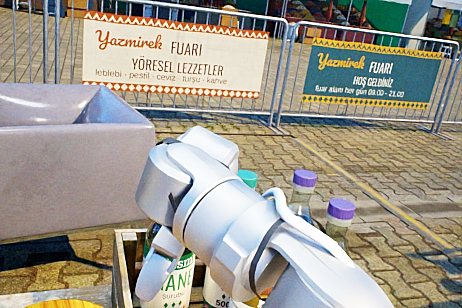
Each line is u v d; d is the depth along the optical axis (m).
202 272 0.749
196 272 0.746
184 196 0.300
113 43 3.860
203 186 0.287
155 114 4.565
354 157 4.151
